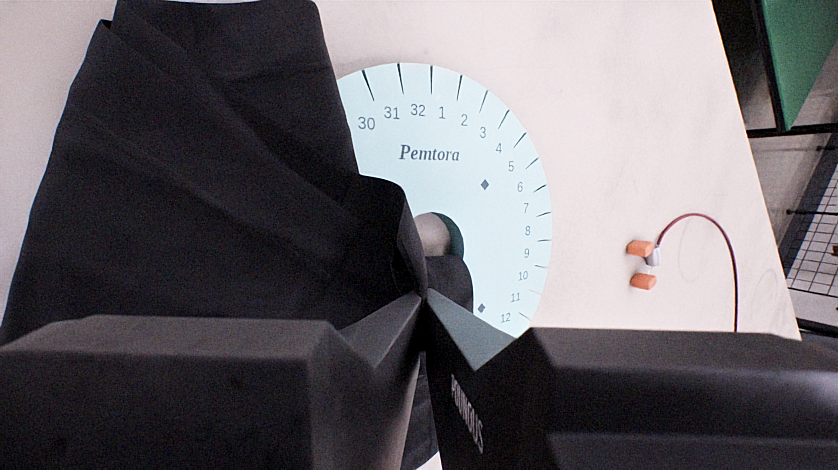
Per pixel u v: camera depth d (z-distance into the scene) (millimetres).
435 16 153
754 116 2067
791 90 1698
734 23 1815
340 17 134
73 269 88
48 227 88
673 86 252
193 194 103
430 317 87
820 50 1825
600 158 221
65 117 92
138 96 97
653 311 276
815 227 2470
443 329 72
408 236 96
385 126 137
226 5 113
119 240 93
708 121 283
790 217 2575
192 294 97
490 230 170
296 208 115
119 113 95
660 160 255
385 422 60
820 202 2548
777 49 1563
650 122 243
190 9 109
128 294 92
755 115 2072
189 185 103
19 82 95
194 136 104
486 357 57
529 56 182
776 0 1498
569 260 218
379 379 54
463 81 152
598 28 205
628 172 237
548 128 195
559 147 201
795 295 2296
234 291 101
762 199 356
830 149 2622
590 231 225
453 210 157
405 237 95
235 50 114
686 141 270
